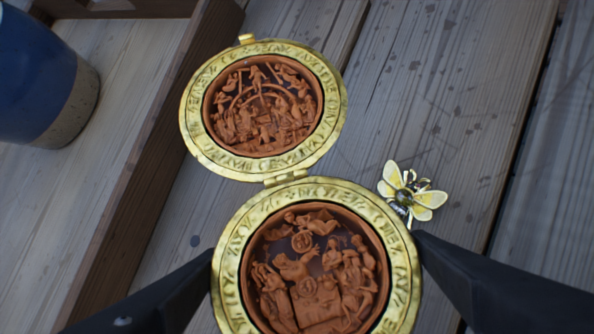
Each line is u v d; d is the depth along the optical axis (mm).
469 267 80
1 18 297
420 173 211
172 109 283
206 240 265
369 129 234
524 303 60
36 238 348
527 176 186
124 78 364
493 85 208
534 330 54
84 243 313
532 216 180
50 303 309
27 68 306
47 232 342
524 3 214
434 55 230
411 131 221
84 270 254
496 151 196
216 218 268
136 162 268
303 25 288
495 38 216
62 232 332
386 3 259
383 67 244
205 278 104
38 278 327
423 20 241
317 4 289
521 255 177
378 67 246
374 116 236
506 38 213
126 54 376
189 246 271
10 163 417
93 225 315
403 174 215
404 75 235
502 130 198
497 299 65
